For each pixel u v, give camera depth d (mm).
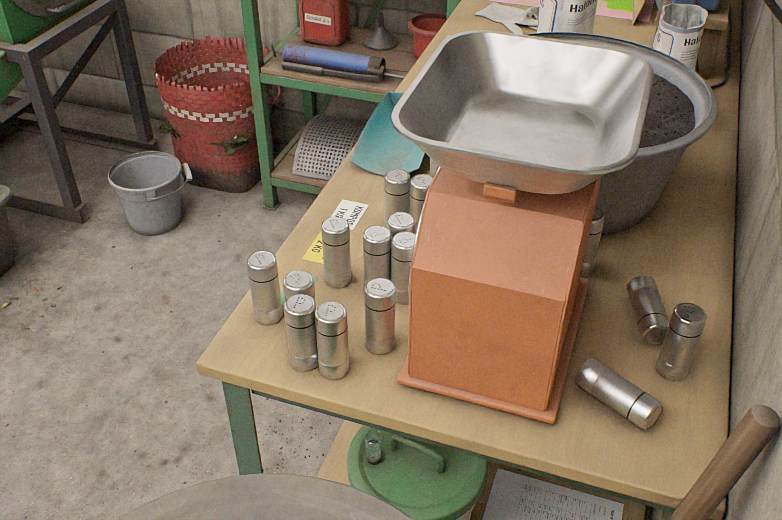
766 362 838
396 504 1253
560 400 973
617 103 895
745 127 1404
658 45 1401
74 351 2140
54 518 1751
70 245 2490
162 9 2773
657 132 1174
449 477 1294
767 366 829
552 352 877
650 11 1889
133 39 2891
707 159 1392
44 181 2762
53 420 1960
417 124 831
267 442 1910
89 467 1854
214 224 2574
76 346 2154
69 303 2285
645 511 1500
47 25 2357
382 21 2400
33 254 2455
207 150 2592
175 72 2680
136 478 1831
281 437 1922
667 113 1227
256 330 1065
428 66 880
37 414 1974
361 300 1111
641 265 1170
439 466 1291
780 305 835
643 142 1154
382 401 971
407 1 2451
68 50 3027
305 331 965
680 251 1196
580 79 928
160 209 2465
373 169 1357
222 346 1042
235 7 2668
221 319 2235
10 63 2268
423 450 1290
